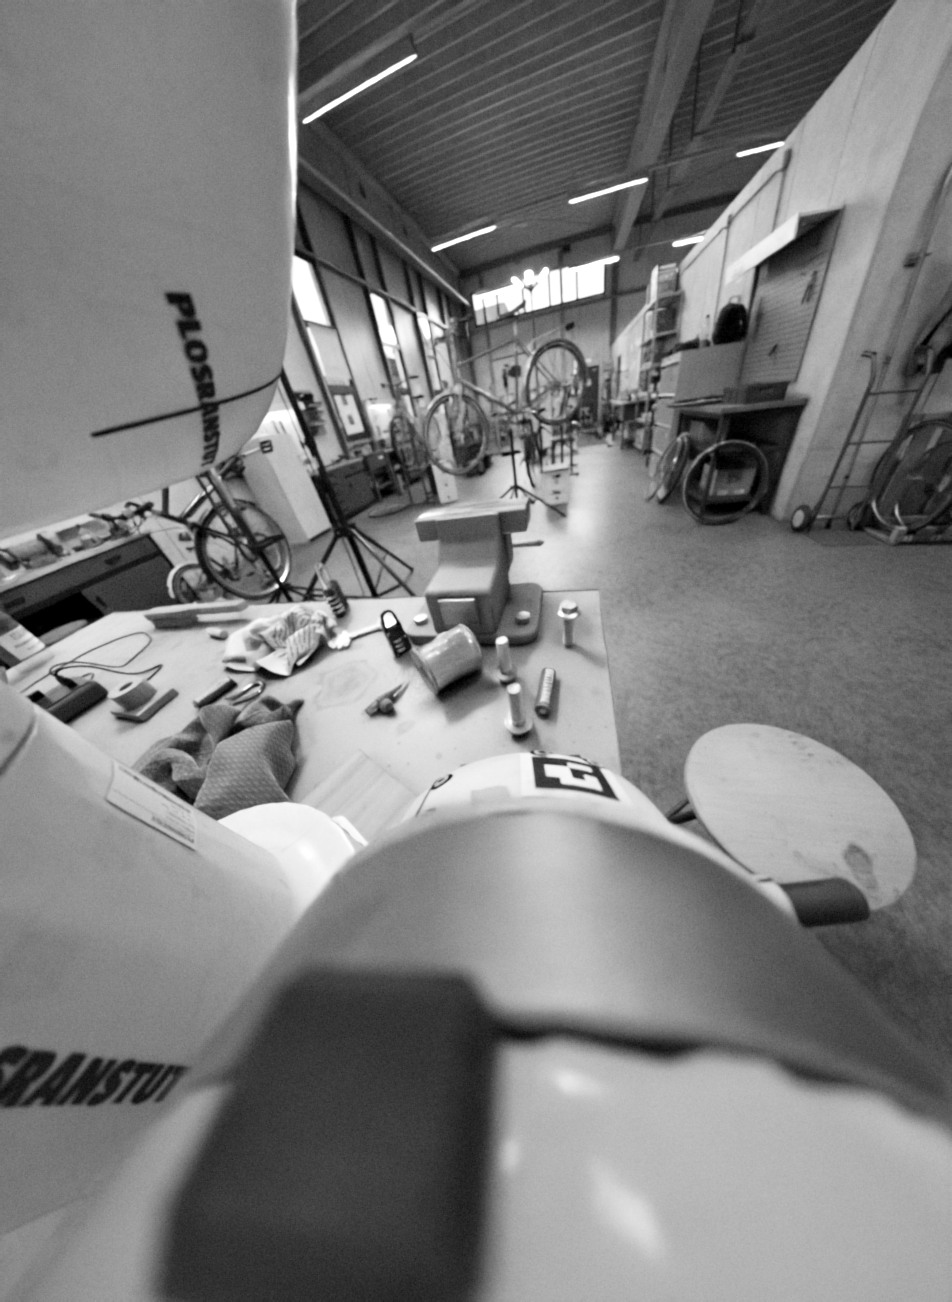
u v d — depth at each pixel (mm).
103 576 2375
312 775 258
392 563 3159
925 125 1159
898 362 1667
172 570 2698
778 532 2259
